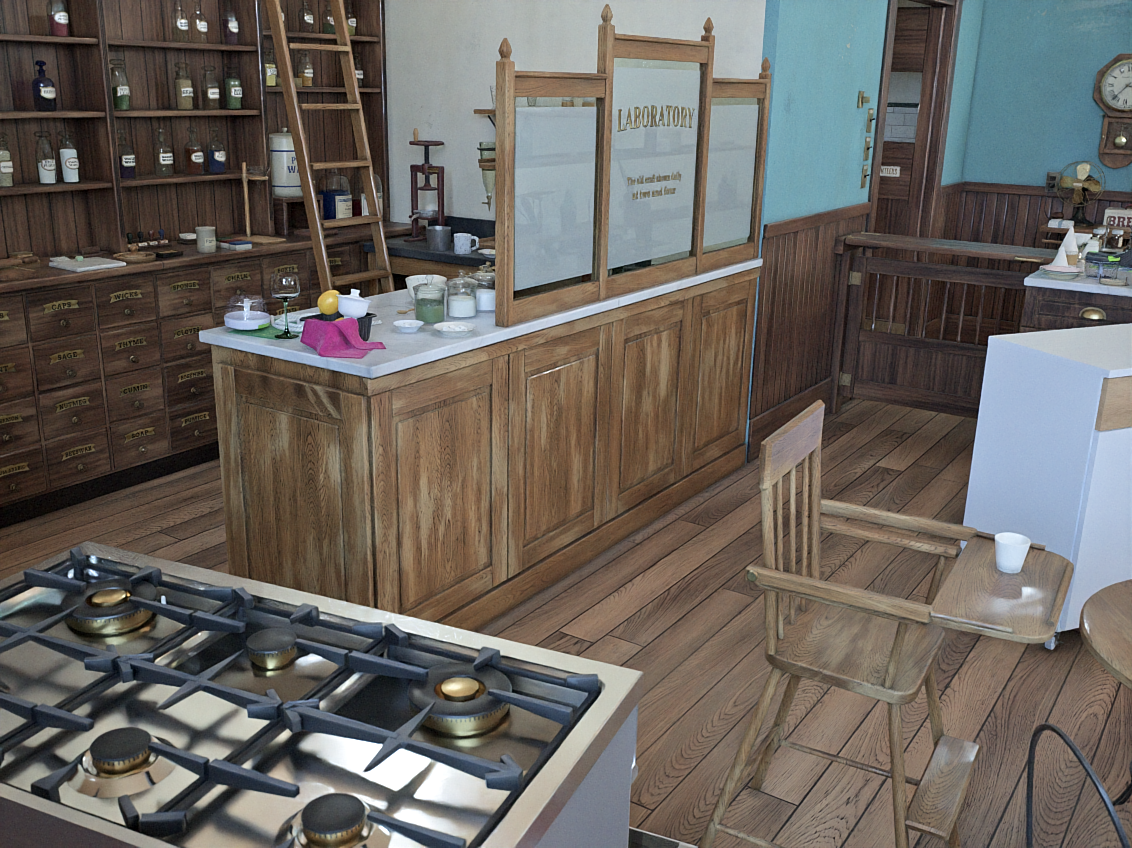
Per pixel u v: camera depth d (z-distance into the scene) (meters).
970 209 7.060
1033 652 3.315
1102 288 4.147
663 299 3.968
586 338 3.598
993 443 3.424
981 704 3.027
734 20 4.466
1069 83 6.578
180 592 1.743
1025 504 3.330
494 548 3.376
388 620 1.609
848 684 2.045
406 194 5.649
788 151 4.684
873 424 5.534
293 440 2.966
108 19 4.424
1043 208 6.818
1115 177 6.561
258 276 4.789
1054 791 2.657
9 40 3.981
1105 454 3.098
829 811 2.565
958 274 5.193
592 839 1.394
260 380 2.980
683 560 3.902
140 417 4.421
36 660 1.533
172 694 1.375
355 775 1.296
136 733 1.312
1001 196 6.938
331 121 5.513
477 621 3.361
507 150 3.066
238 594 1.648
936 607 1.908
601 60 3.412
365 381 2.764
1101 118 6.528
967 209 7.070
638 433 4.025
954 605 1.916
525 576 3.543
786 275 4.907
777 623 2.175
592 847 1.398
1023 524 3.345
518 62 5.085
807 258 5.079
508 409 3.309
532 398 3.403
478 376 3.147
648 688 3.071
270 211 5.047
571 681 1.434
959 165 6.947
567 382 3.555
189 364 4.570
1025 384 3.282
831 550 4.015
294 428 2.952
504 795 1.266
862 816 2.550
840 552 3.999
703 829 2.494
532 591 3.595
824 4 4.715
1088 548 3.184
